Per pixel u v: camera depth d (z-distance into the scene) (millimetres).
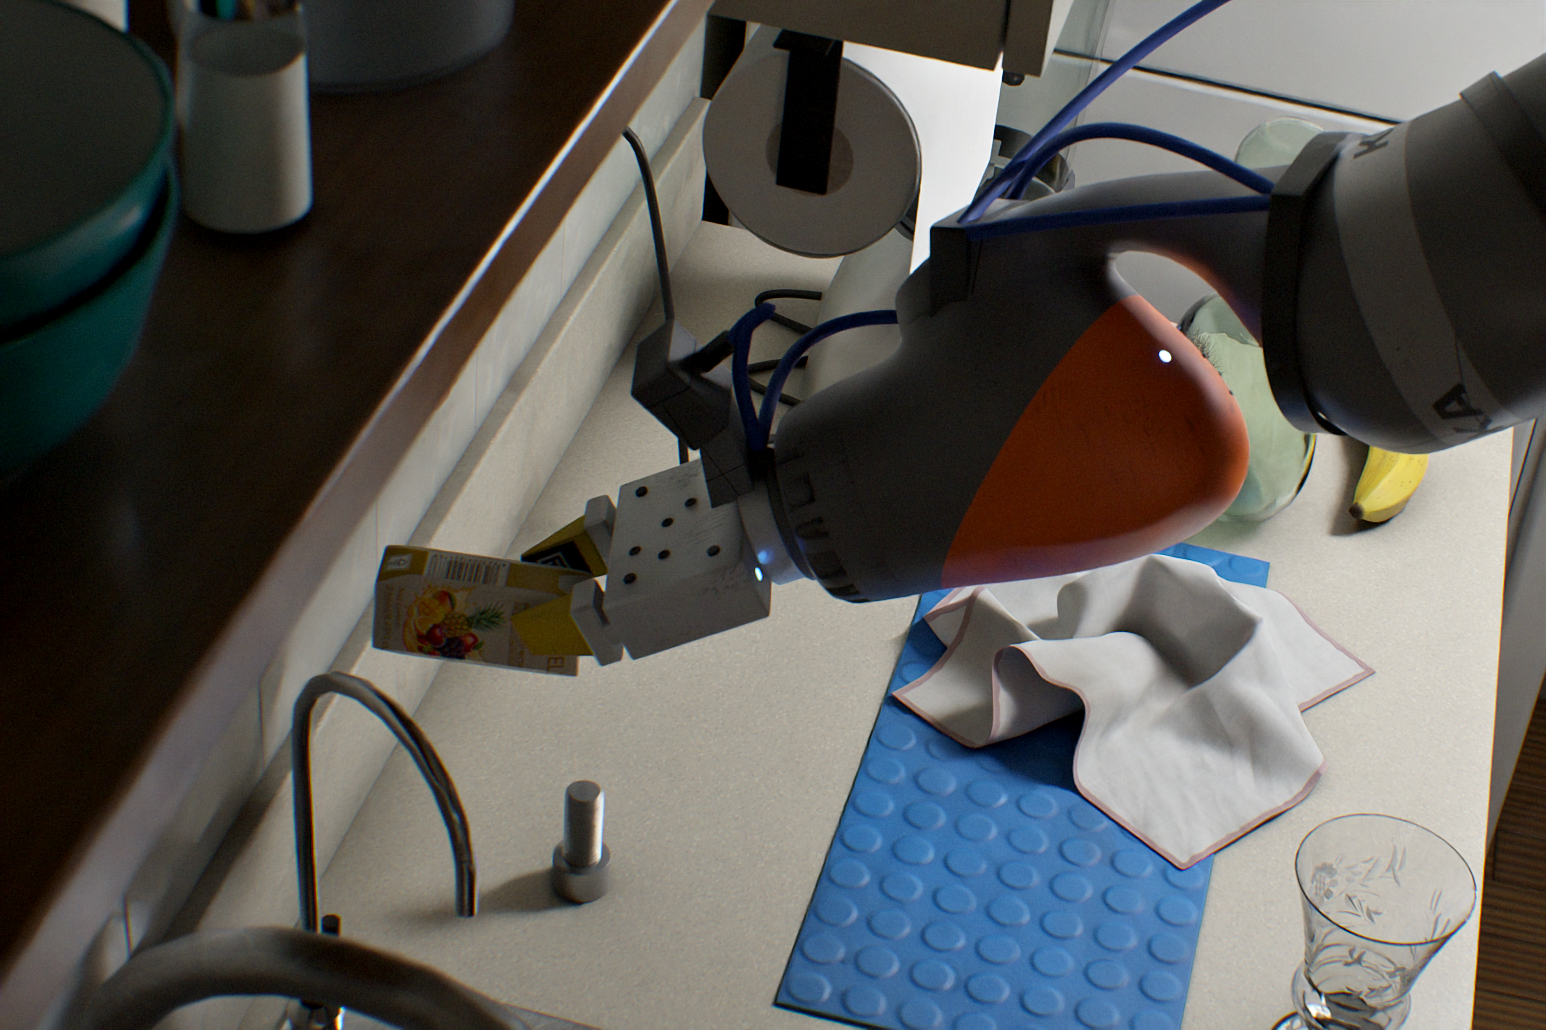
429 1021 847
